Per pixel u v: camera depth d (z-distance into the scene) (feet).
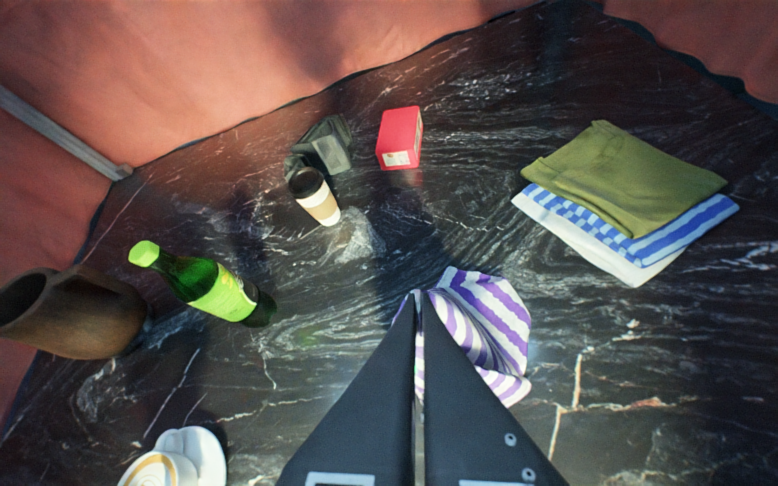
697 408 1.014
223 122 2.785
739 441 0.950
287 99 2.791
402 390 0.348
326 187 1.678
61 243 2.394
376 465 0.268
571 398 1.120
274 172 2.317
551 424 1.097
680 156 1.486
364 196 1.930
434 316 0.488
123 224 2.518
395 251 1.656
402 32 2.487
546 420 1.107
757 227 1.238
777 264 1.157
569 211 1.457
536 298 1.332
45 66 2.192
